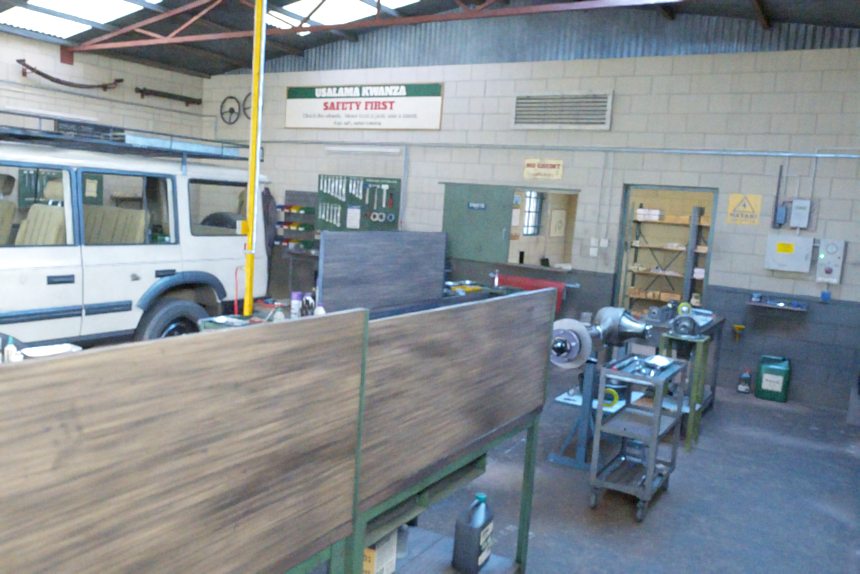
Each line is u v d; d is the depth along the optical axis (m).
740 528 3.996
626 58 7.676
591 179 7.970
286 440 1.570
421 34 9.119
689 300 10.564
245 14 8.620
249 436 1.469
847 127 6.645
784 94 6.903
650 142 7.603
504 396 2.679
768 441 5.639
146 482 1.261
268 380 1.497
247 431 1.462
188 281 5.897
